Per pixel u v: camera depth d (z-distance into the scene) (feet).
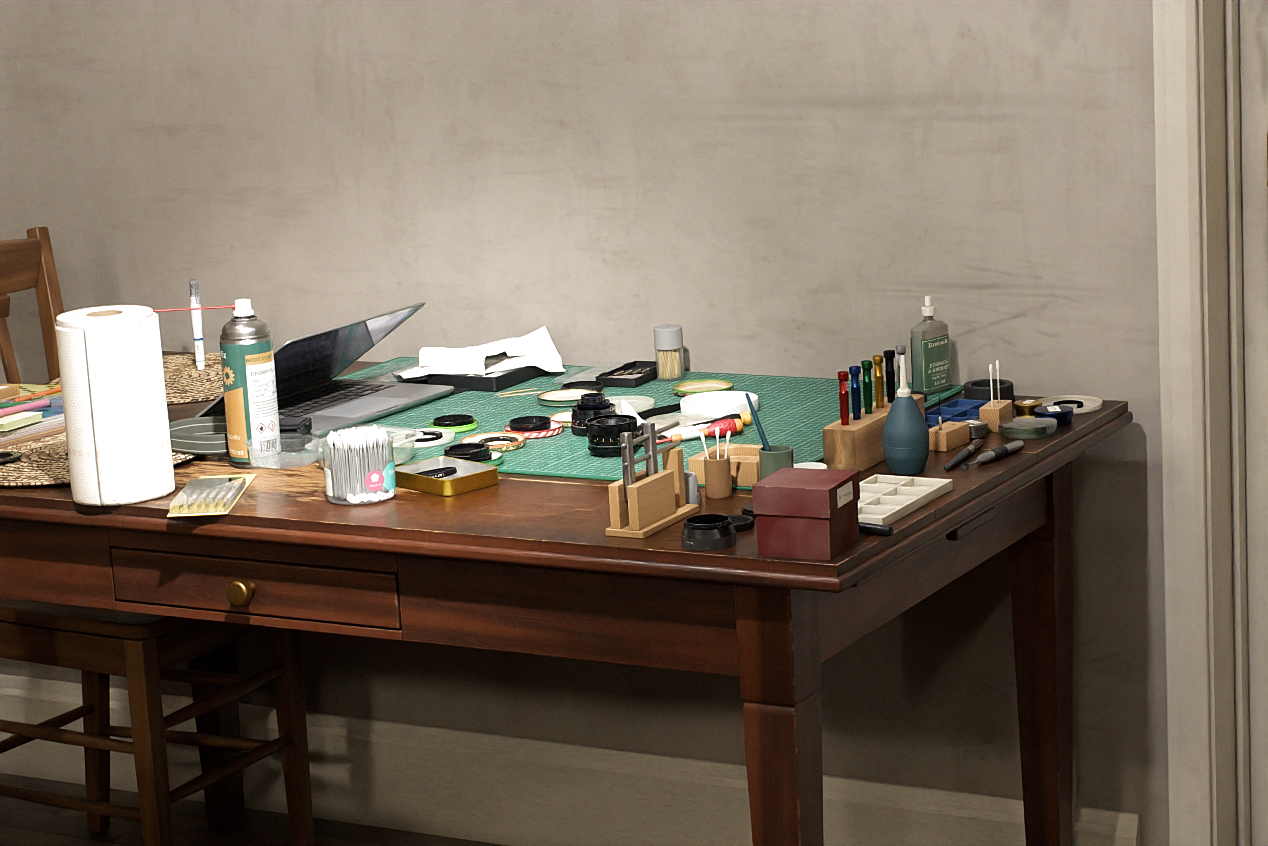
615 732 14.579
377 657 15.203
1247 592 13.201
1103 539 13.101
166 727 13.952
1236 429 12.974
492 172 14.266
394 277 14.670
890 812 13.851
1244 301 12.934
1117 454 12.986
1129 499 13.002
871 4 13.121
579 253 14.120
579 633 11.030
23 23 15.489
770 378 13.602
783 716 10.645
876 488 11.293
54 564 12.234
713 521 10.780
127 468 11.822
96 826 15.476
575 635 11.041
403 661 15.127
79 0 15.278
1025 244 12.996
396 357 14.763
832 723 13.967
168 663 13.936
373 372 14.293
